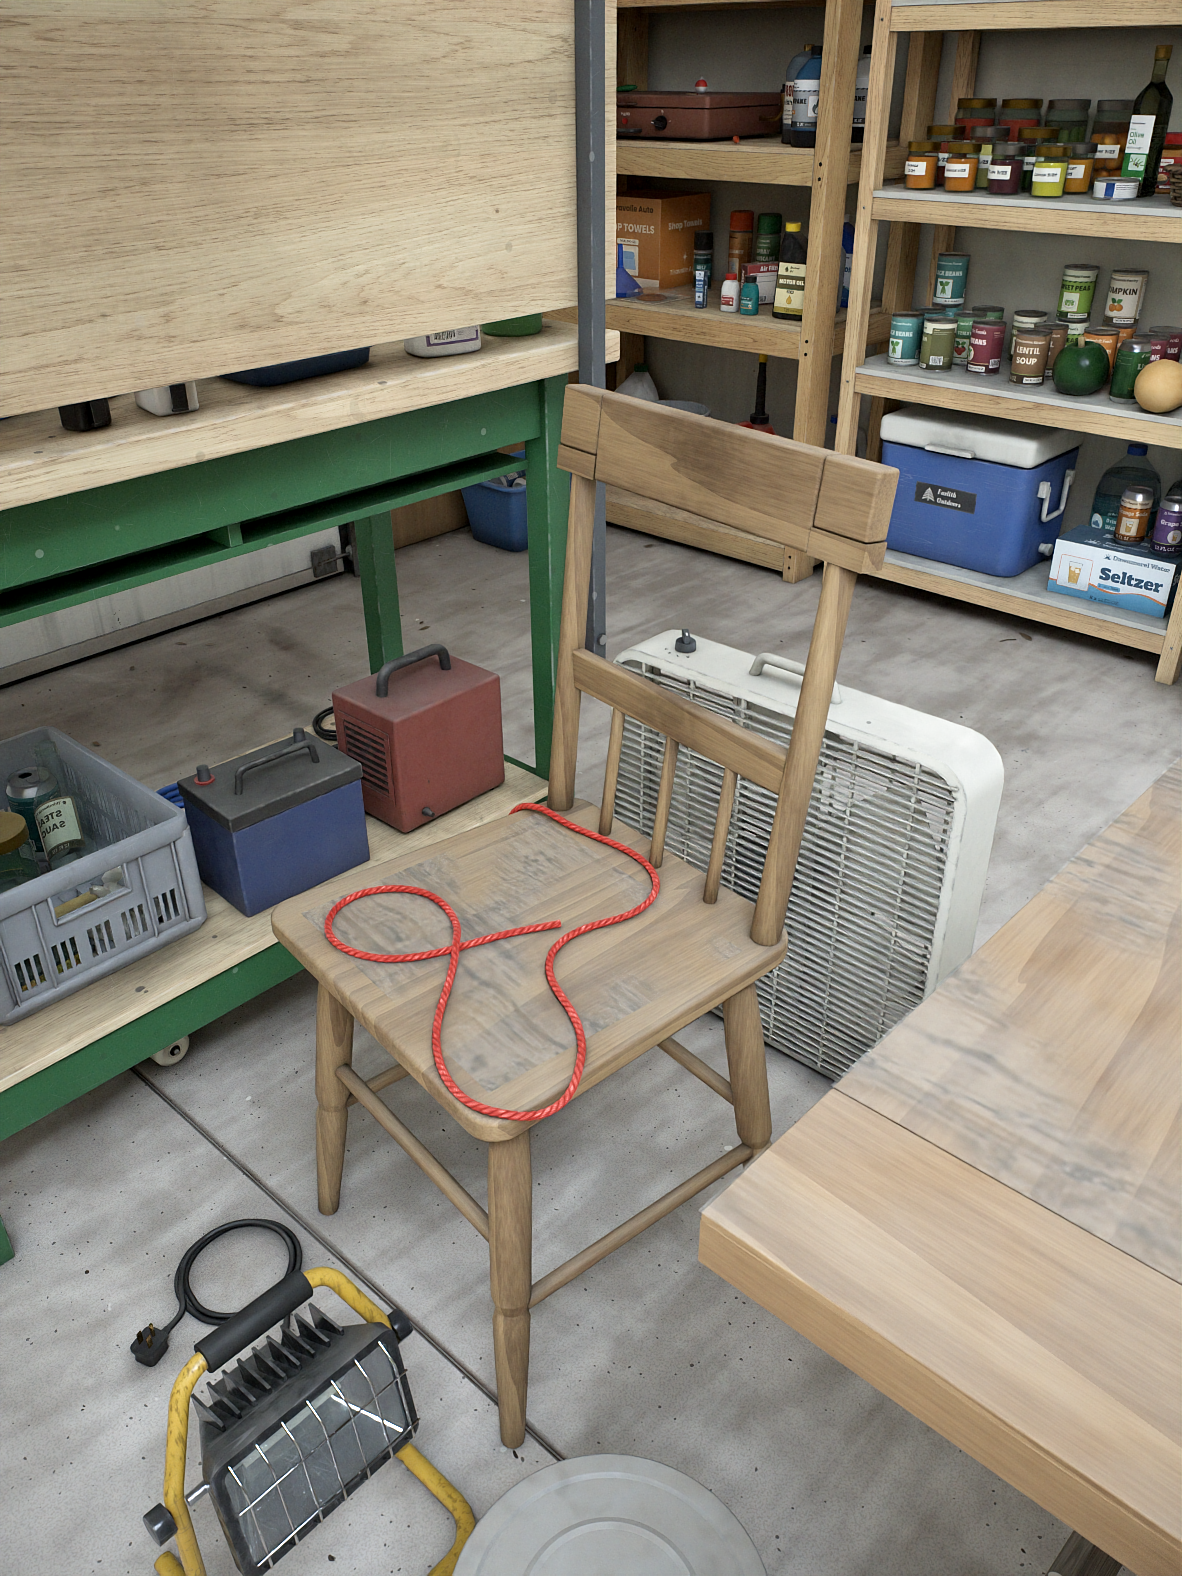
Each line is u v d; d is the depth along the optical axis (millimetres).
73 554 1225
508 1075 1070
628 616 3101
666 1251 1454
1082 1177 600
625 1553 935
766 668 1566
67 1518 1194
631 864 1347
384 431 1451
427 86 1269
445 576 3354
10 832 1550
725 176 2961
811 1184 599
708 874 1272
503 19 1308
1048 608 2862
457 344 1470
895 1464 1232
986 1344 524
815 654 1088
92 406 1177
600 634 1740
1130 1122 632
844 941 1555
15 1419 1282
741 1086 1306
